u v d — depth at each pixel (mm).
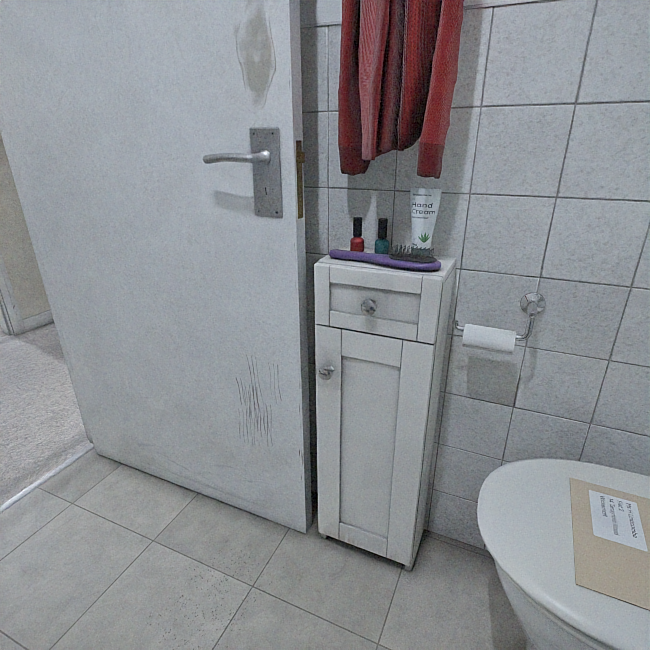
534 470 814
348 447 1034
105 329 1252
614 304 829
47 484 1414
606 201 774
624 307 826
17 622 1011
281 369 1030
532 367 940
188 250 1011
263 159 821
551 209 813
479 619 1011
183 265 1035
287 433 1102
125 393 1330
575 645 595
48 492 1382
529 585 613
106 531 1244
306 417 1084
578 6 692
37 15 939
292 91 775
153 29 839
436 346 857
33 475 1454
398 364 884
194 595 1068
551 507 729
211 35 796
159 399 1270
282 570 1128
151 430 1346
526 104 769
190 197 952
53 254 1223
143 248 1069
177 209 979
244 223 919
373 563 1145
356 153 850
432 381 889
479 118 808
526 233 846
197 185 932
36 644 967
